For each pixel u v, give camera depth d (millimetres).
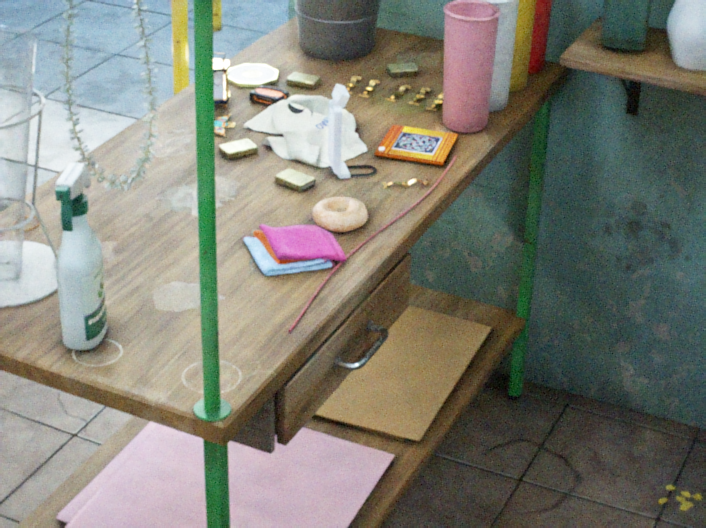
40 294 2042
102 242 2187
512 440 3108
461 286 3269
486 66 2509
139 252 2164
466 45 2479
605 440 3114
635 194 2978
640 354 3142
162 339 1958
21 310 2010
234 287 2083
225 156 2451
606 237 3053
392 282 2221
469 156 2485
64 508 2503
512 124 2613
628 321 3119
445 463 3032
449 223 3209
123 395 1847
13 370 1922
